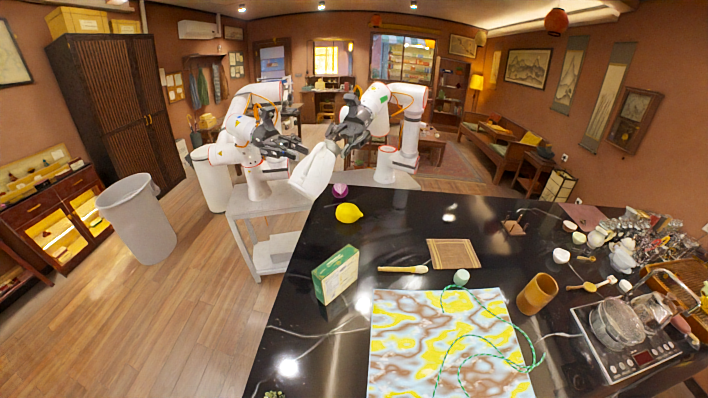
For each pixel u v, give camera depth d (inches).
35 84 28.56
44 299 28.70
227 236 70.32
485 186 108.97
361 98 24.90
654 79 31.18
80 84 36.59
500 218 33.68
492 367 13.95
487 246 28.08
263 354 15.32
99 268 45.20
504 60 129.22
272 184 51.52
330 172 20.87
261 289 54.20
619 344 10.56
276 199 46.29
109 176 59.22
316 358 15.71
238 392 29.88
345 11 150.53
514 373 12.93
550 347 14.14
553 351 13.68
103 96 45.87
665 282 14.43
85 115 43.27
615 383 8.92
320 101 198.89
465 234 30.38
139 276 48.04
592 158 62.25
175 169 93.93
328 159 20.55
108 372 23.16
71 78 35.07
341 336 17.80
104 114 48.07
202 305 46.22
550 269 23.16
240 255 63.75
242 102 32.48
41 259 33.92
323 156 20.24
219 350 37.03
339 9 148.62
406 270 24.32
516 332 16.56
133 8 53.46
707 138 19.46
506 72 128.81
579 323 15.17
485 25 133.83
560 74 76.13
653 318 10.66
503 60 130.60
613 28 40.84
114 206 38.04
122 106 55.44
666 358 8.32
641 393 7.28
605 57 47.92
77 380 18.82
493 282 22.65
